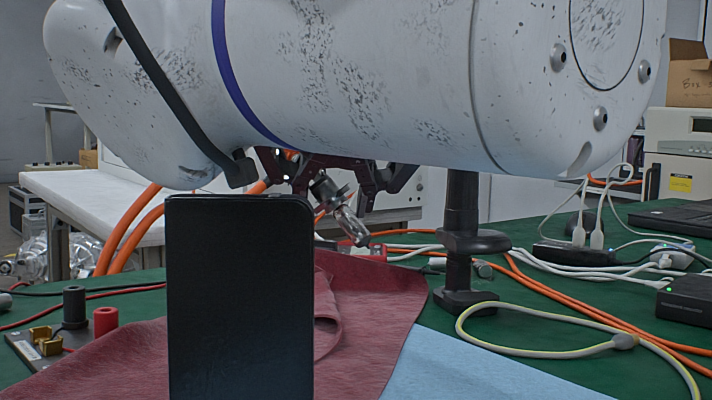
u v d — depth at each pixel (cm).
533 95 18.6
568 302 76.3
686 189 207.1
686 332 69.1
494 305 71.8
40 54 713.5
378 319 68.6
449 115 20.1
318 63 22.5
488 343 62.8
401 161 25.0
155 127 29.5
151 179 33.8
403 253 99.8
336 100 22.9
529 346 64.1
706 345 65.5
